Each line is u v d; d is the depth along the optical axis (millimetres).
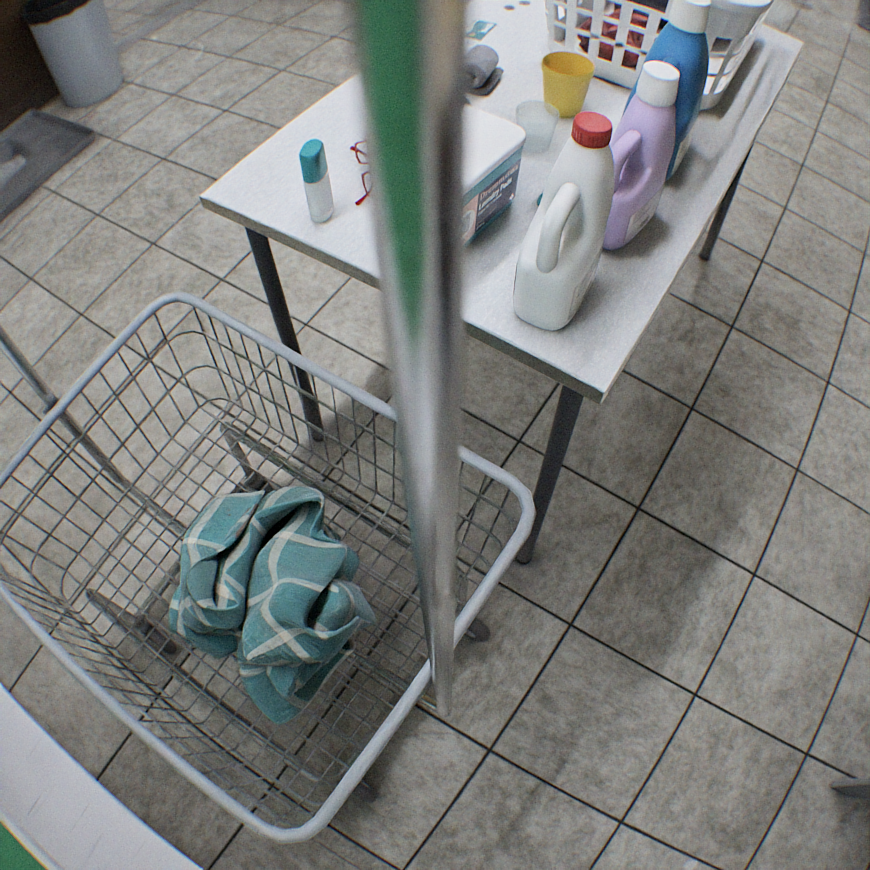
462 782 1309
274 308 1222
